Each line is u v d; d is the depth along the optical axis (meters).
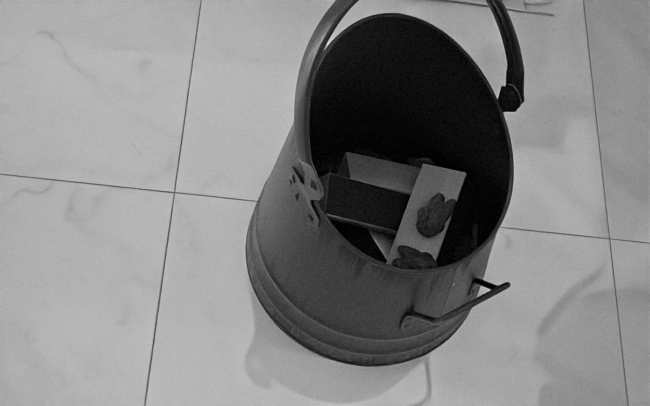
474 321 1.312
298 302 1.199
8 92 1.380
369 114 1.304
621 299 1.360
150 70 1.433
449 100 1.223
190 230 1.317
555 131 1.485
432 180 1.272
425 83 1.215
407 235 1.252
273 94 1.443
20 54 1.414
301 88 0.971
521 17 1.586
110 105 1.394
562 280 1.361
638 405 1.287
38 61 1.413
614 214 1.427
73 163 1.340
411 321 1.172
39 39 1.431
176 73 1.437
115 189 1.330
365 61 1.166
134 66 1.432
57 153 1.344
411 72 1.200
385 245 1.286
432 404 1.247
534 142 1.469
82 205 1.312
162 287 1.271
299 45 1.494
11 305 1.231
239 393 1.218
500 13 1.057
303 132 0.981
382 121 1.322
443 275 1.109
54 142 1.352
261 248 1.230
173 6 1.496
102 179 1.335
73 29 1.449
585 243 1.396
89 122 1.375
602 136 1.493
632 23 1.615
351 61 1.150
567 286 1.358
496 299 1.332
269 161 1.387
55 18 1.453
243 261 1.306
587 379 1.294
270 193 1.185
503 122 1.145
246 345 1.249
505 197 1.168
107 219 1.307
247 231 1.323
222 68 1.453
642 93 1.545
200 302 1.269
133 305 1.254
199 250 1.304
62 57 1.422
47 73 1.405
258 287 1.271
